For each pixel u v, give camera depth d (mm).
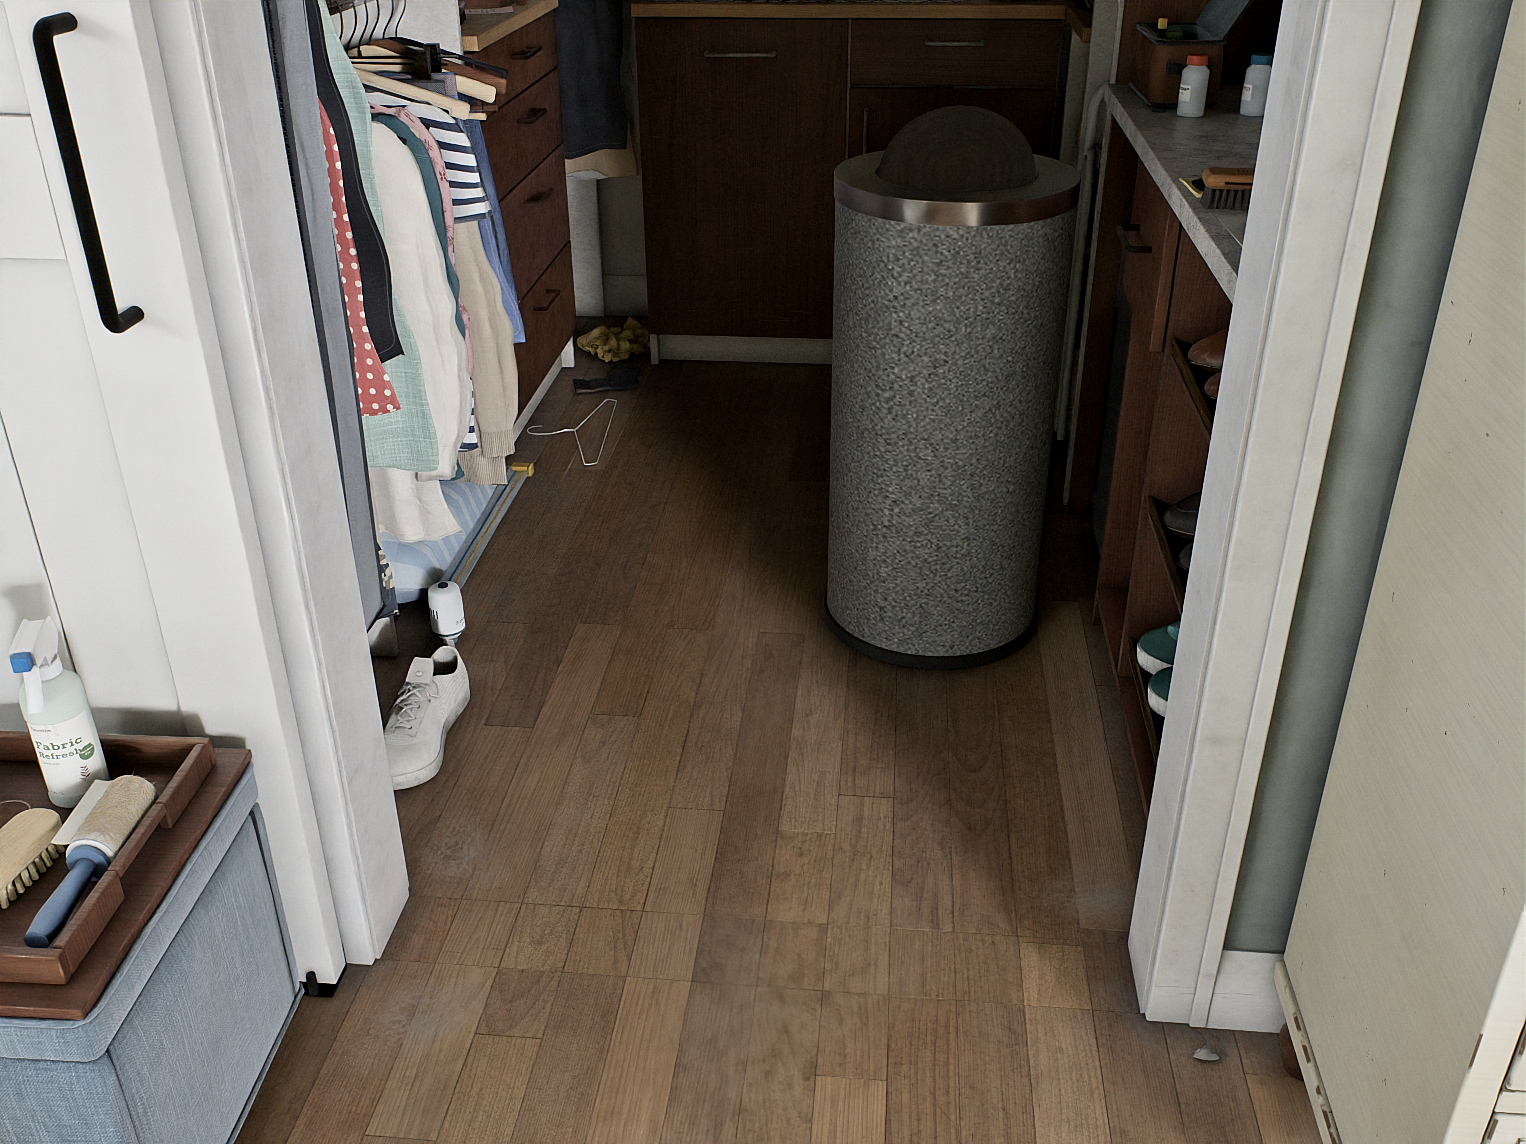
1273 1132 1545
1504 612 1067
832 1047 1657
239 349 1378
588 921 1847
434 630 2440
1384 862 1295
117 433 1385
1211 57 2224
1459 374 1171
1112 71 2508
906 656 2378
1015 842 1981
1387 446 1317
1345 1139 1367
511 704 2297
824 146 3355
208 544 1438
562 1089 1605
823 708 2279
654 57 3296
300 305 1467
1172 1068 1625
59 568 1484
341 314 1752
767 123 3343
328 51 1863
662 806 2059
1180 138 2064
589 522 2880
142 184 1257
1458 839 1133
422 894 1896
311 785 1643
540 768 2143
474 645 2462
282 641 1546
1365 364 1281
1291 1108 1574
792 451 3189
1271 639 1410
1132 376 2270
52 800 1433
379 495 2345
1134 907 1767
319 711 1588
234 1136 1497
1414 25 1125
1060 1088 1601
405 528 2353
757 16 3209
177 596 1474
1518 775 1032
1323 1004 1450
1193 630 1500
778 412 3395
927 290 2071
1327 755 1491
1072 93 3199
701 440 3249
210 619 1484
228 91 1291
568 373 3641
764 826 2017
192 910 1399
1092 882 1906
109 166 1252
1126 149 2529
